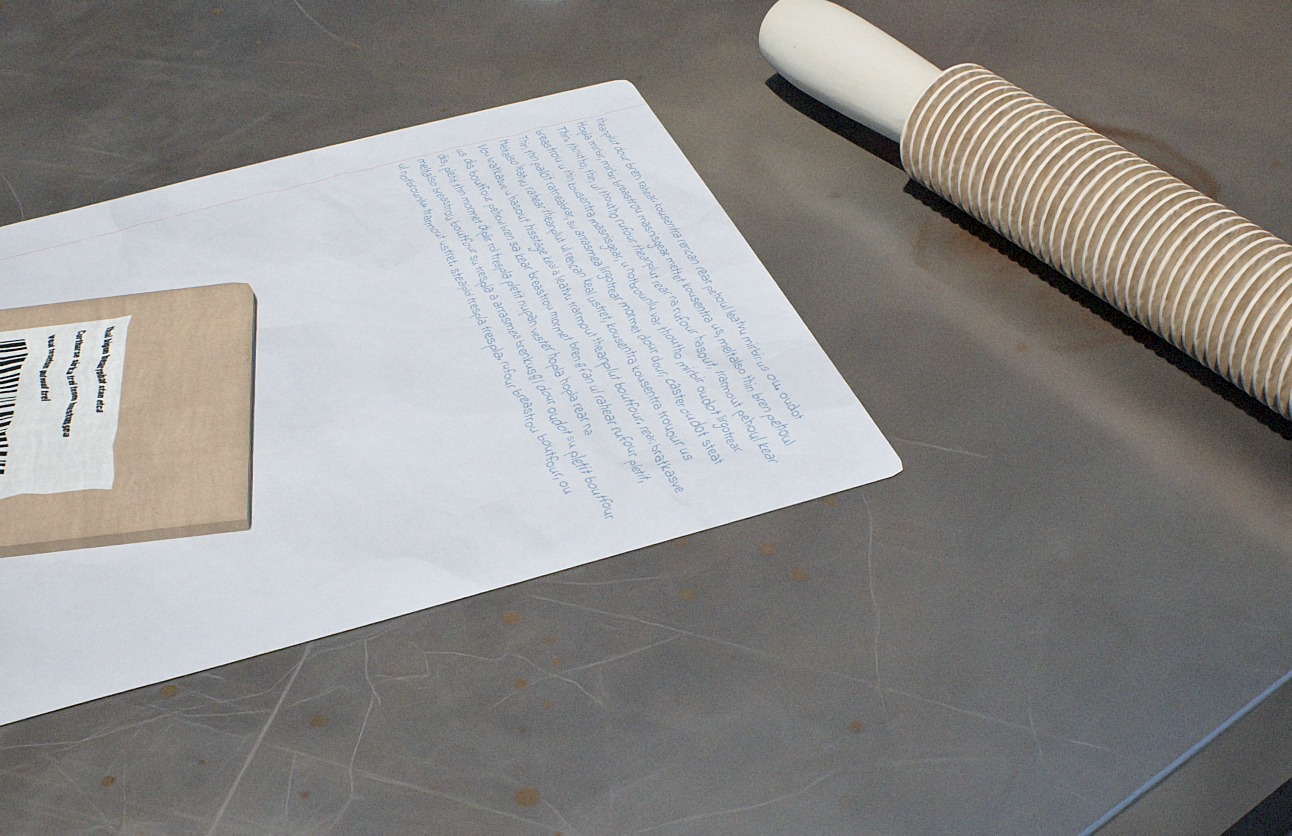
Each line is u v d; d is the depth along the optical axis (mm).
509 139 686
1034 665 501
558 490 555
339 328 612
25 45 751
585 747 487
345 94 713
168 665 511
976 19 737
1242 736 492
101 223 659
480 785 480
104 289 632
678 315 610
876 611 517
